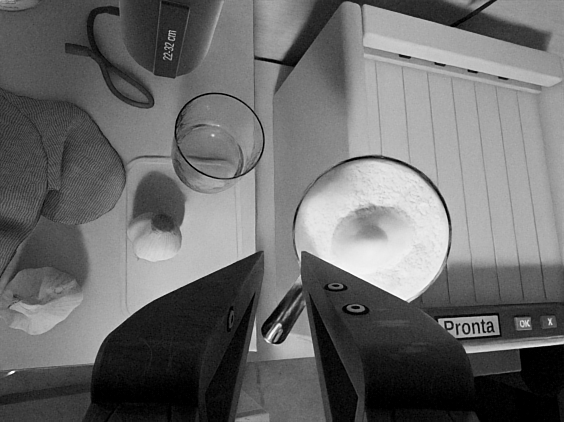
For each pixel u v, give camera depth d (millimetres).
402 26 451
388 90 479
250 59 472
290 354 589
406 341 73
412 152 475
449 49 471
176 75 433
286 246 555
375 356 70
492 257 489
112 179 389
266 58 680
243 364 115
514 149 538
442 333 75
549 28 614
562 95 541
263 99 650
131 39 390
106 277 376
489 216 500
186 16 332
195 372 68
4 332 340
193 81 442
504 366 455
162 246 353
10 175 348
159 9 329
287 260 549
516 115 552
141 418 67
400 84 488
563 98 539
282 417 1303
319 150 467
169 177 411
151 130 416
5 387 883
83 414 839
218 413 99
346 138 408
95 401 69
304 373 1355
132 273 382
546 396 1339
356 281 107
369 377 68
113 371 69
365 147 403
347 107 411
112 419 67
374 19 439
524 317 433
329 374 107
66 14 407
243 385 1278
